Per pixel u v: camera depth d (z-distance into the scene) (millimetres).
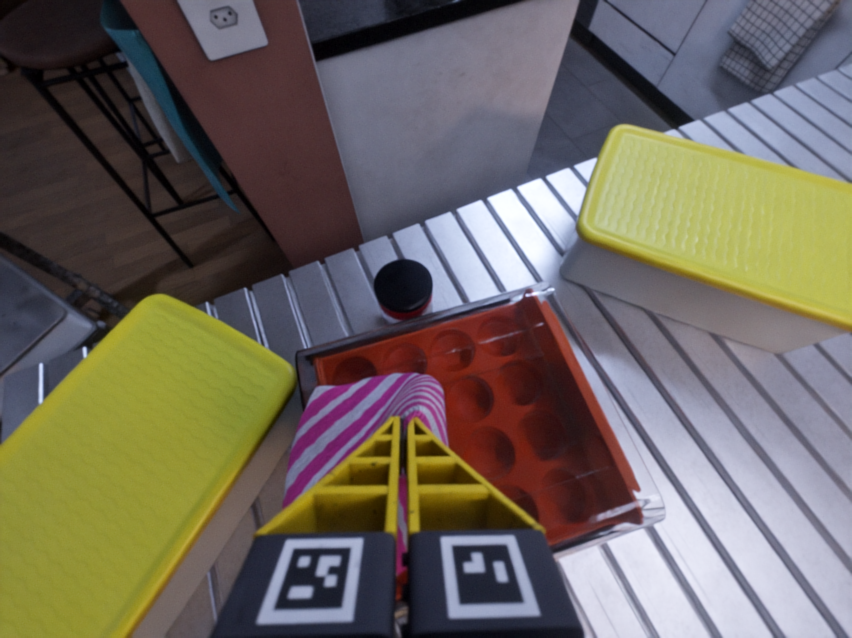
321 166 748
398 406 186
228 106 579
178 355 334
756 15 1252
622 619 327
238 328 456
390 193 948
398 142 822
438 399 211
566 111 1816
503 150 997
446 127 845
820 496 365
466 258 492
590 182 409
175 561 266
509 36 723
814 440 387
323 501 103
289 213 815
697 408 403
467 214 524
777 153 565
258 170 694
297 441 262
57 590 260
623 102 1835
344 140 758
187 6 455
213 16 479
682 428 395
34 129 1842
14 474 294
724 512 361
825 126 583
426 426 156
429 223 518
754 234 377
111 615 254
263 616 69
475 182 1061
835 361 424
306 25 591
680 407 404
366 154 812
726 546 349
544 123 1783
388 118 760
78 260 1498
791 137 582
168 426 307
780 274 357
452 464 119
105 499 285
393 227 1072
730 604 330
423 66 698
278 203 779
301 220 848
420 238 508
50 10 896
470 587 75
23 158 1756
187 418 310
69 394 321
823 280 353
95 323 555
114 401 317
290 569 78
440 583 76
